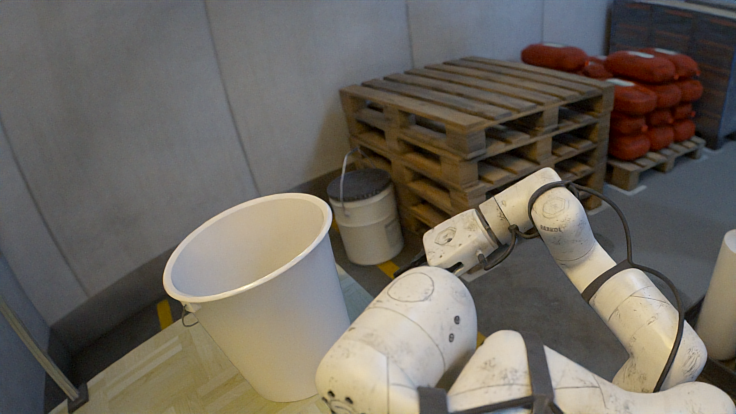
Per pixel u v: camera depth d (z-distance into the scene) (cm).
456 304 40.6
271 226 68.5
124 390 67.2
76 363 164.6
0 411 83.0
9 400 91.5
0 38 65.7
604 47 357.4
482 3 253.2
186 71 154.0
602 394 40.5
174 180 179.3
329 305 64.1
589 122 216.0
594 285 65.1
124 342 177.0
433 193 208.7
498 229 67.2
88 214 148.3
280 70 191.6
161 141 163.3
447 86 206.2
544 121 192.3
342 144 245.7
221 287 65.6
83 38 102.2
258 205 65.3
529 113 182.8
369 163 236.9
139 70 134.7
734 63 289.5
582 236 64.7
